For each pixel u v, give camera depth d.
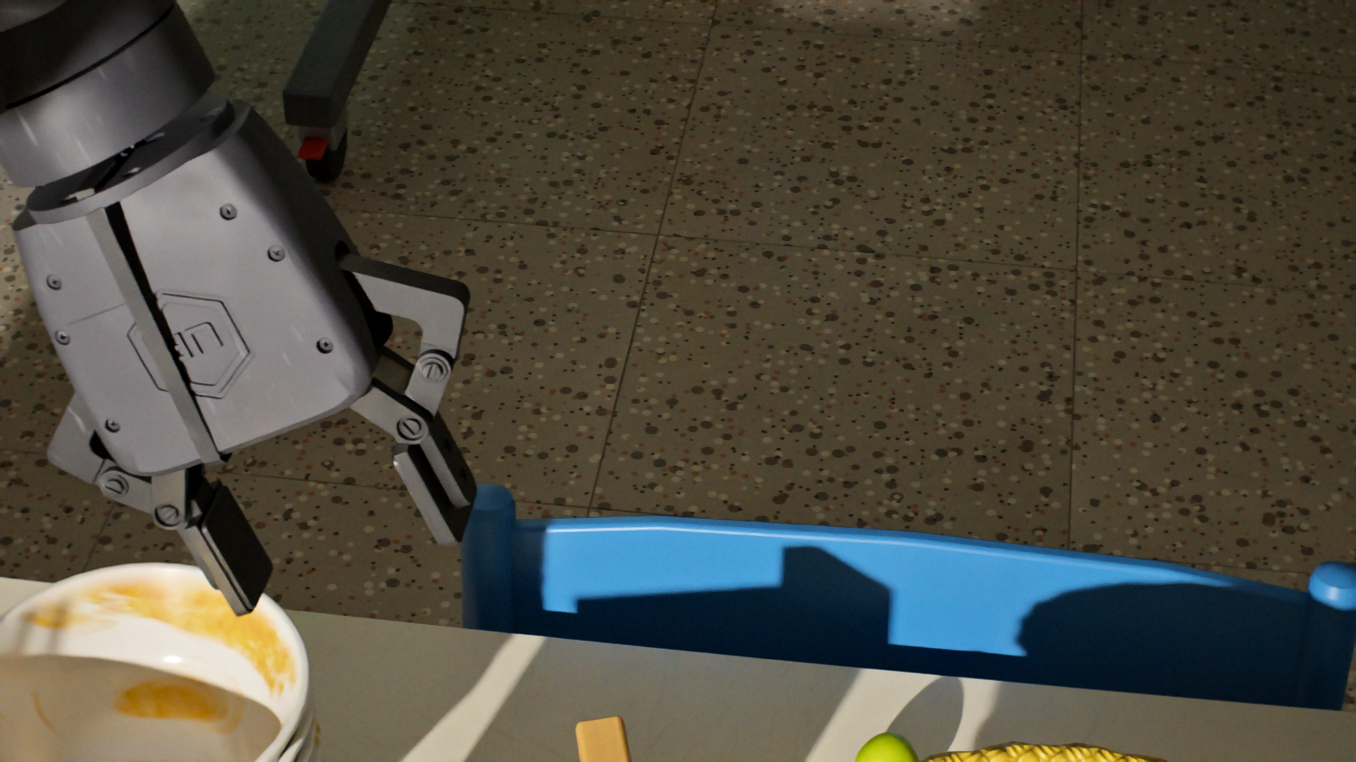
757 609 1.131
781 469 2.192
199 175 0.803
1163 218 2.491
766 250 2.445
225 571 0.884
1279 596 1.092
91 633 0.994
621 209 2.498
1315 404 2.264
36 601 0.978
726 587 1.128
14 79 0.781
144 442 0.848
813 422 2.242
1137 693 1.127
